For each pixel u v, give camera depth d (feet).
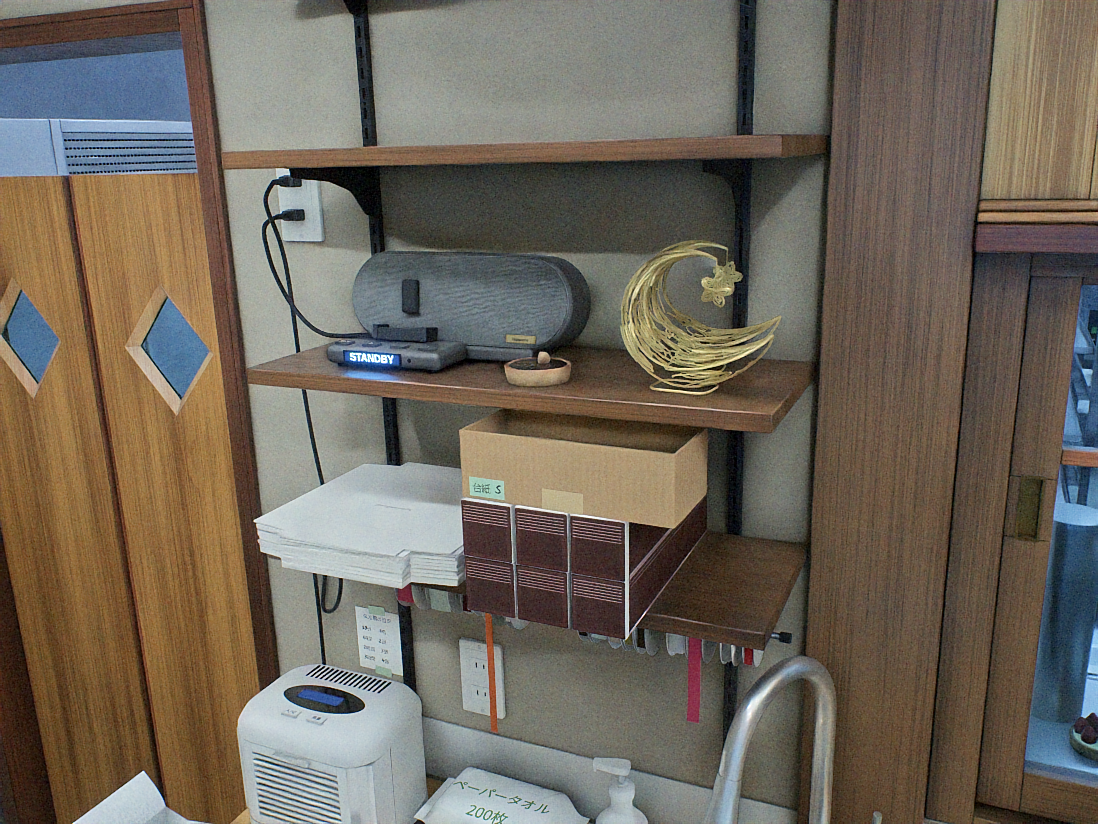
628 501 2.940
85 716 6.419
